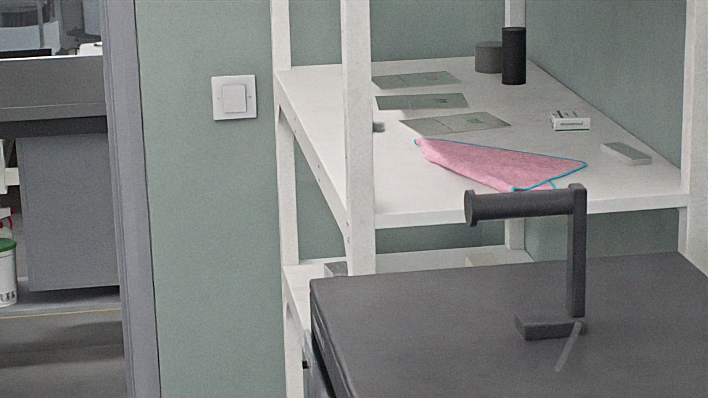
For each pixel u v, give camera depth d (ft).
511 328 4.919
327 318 5.053
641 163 6.563
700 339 4.785
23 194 15.046
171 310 10.219
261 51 9.829
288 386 9.287
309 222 10.194
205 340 10.314
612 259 5.548
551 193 4.735
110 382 15.133
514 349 4.747
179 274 10.159
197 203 10.043
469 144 6.972
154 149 9.901
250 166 10.028
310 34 9.846
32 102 14.466
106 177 15.124
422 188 6.320
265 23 9.783
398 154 6.860
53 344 16.155
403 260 9.110
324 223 10.212
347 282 5.387
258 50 9.824
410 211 6.011
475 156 6.636
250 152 10.002
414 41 9.962
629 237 7.247
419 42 9.969
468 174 6.410
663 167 6.530
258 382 10.455
